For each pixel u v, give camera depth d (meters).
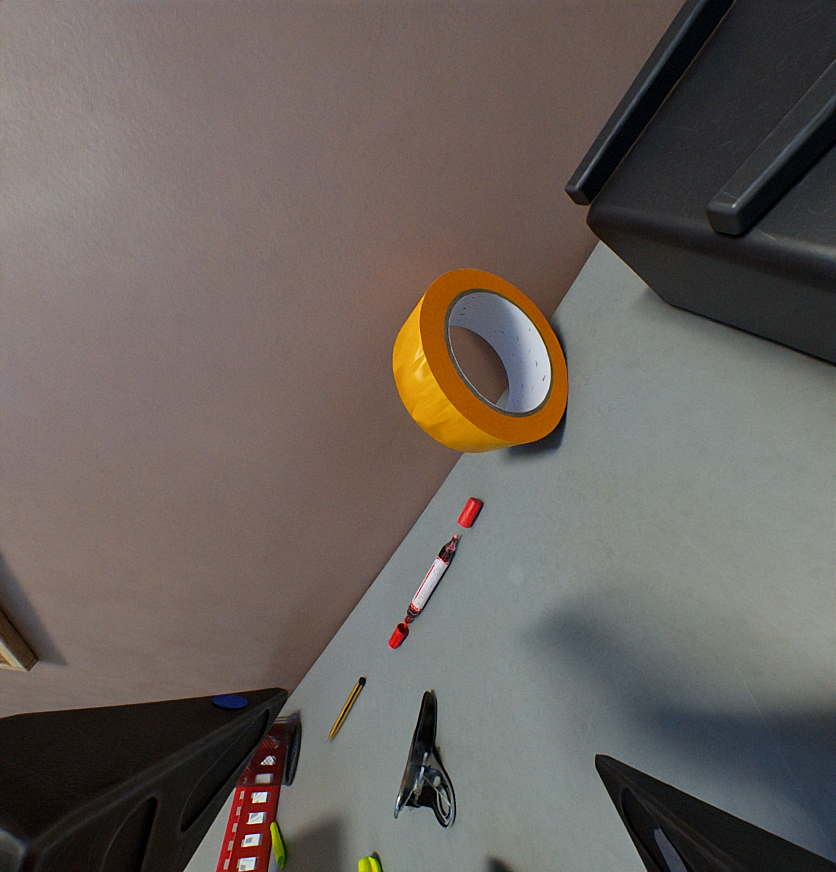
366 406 0.225
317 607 0.381
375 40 0.117
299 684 0.530
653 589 0.089
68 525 0.254
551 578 0.128
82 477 0.226
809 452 0.065
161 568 0.303
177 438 0.219
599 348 0.147
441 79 0.128
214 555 0.300
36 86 0.106
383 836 0.158
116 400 0.195
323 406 0.221
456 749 0.137
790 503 0.065
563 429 0.154
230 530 0.281
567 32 0.121
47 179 0.125
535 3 0.114
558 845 0.081
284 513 0.276
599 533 0.115
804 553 0.060
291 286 0.174
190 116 0.123
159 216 0.143
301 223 0.156
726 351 0.091
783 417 0.072
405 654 0.220
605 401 0.134
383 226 0.162
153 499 0.249
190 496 0.252
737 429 0.082
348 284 0.177
